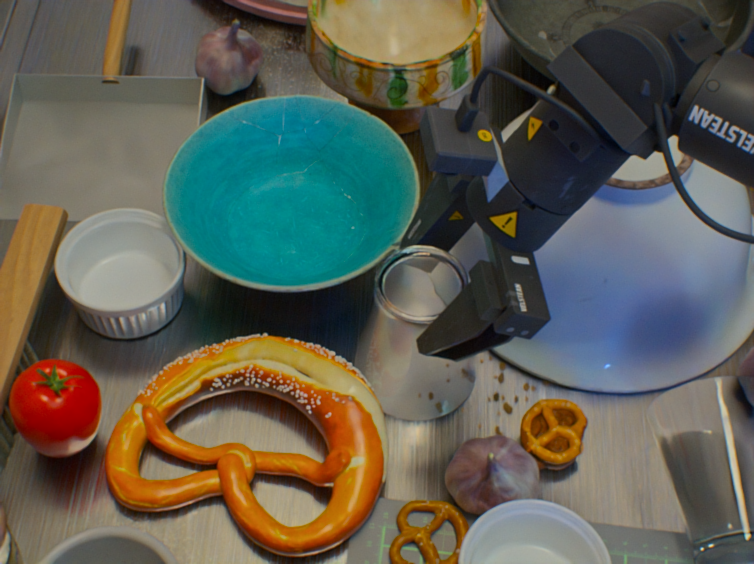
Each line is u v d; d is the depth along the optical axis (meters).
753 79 0.610
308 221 0.912
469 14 0.979
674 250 0.815
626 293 0.816
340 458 0.783
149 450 0.823
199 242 0.858
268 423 0.837
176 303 0.877
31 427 0.763
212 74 0.994
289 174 0.932
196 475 0.795
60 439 0.770
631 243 0.812
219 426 0.835
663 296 0.820
